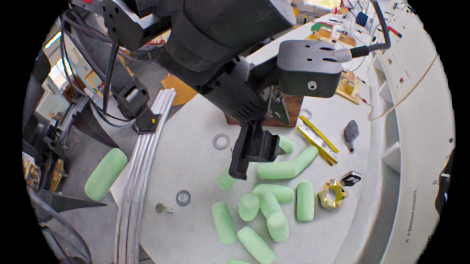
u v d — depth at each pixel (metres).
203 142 0.352
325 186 0.240
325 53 0.079
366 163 0.267
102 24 3.179
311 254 0.189
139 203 0.262
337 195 0.238
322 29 0.683
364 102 0.355
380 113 0.287
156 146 0.356
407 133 0.150
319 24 0.805
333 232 0.204
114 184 0.303
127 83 0.230
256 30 0.059
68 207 0.064
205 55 0.079
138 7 0.054
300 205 0.226
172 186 0.295
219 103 0.130
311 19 3.808
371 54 0.535
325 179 0.268
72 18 0.063
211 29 0.060
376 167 0.221
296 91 0.096
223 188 0.262
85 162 1.470
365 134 0.312
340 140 0.313
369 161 0.259
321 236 0.205
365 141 0.300
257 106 0.135
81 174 1.349
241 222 0.244
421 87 0.116
